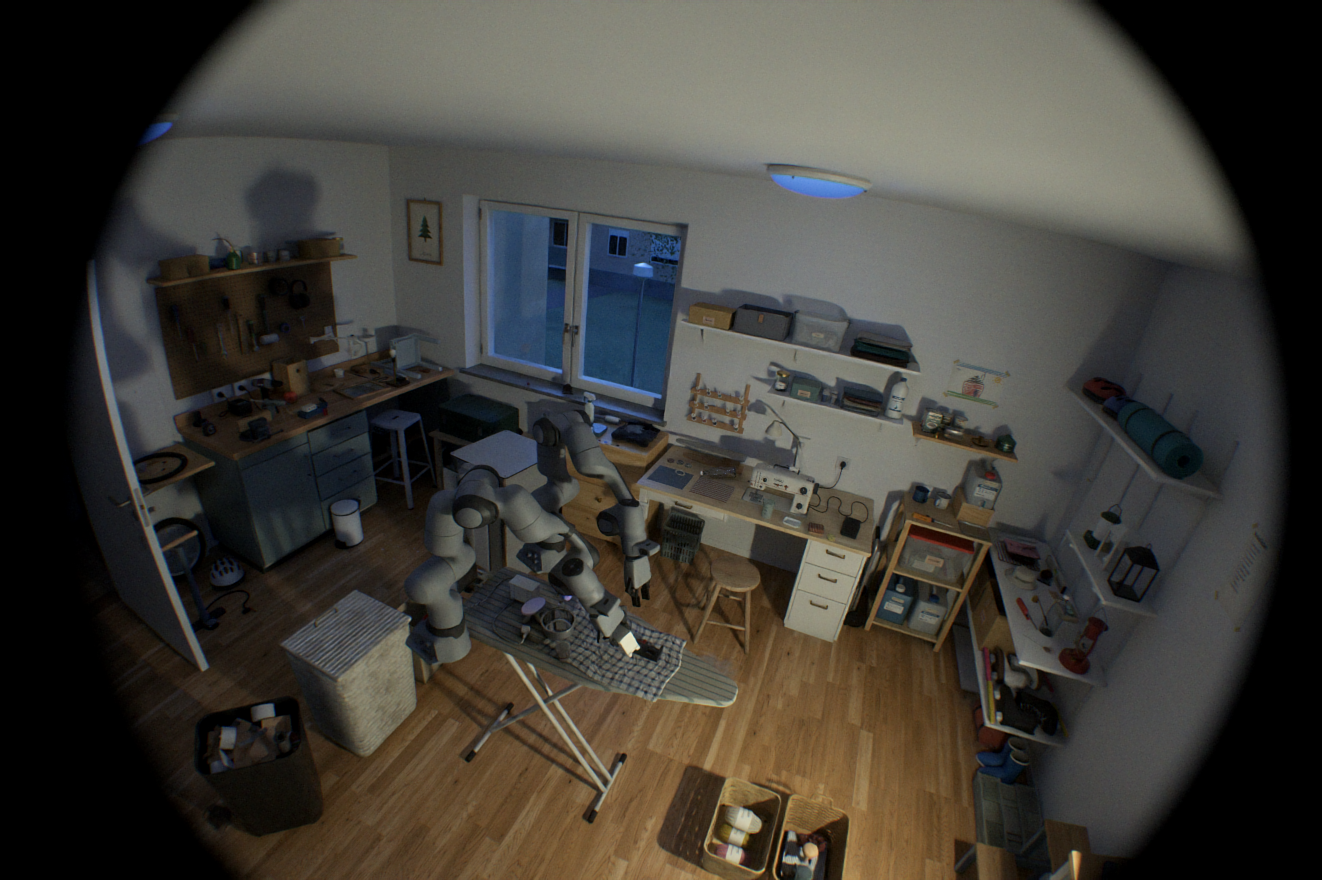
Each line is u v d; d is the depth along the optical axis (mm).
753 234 3093
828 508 3258
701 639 3155
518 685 2696
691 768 2406
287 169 3047
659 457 3704
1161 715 1676
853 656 3172
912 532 3095
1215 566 1632
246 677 2429
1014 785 2364
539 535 1551
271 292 3159
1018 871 2031
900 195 2295
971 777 2476
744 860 1983
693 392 3551
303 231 3292
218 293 2857
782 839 2136
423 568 1564
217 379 2993
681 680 1798
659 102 873
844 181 1707
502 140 2270
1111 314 2585
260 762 1648
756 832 2072
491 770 2261
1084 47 295
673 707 2703
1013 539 3117
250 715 1826
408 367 4090
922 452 3222
